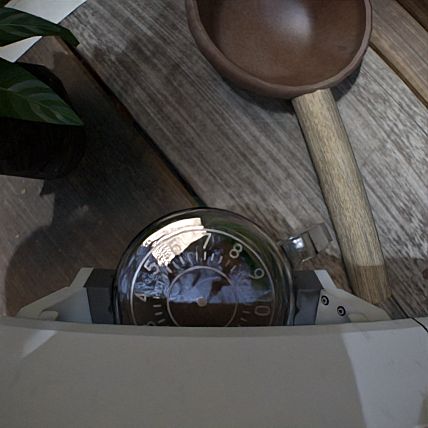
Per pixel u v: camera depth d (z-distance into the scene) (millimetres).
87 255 202
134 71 215
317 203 203
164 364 77
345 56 182
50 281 200
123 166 206
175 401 67
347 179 172
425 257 198
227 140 208
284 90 166
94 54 217
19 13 88
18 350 77
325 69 188
